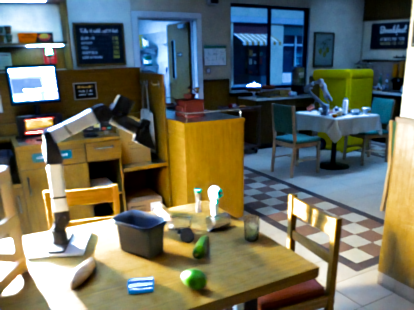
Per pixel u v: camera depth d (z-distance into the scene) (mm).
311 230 3796
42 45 5232
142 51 8749
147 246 1588
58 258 1621
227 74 6982
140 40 8518
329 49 7886
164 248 1700
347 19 7902
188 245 1725
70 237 1759
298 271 1506
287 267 1536
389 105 5937
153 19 6212
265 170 5807
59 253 1635
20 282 1444
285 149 7097
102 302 1325
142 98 3860
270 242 1744
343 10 7790
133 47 6073
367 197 4660
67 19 5164
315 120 5535
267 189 4977
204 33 6557
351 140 6768
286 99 7013
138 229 1561
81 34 5648
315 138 5460
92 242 1761
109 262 1587
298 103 7166
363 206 4382
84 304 1314
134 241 1619
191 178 3486
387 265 2777
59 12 5424
